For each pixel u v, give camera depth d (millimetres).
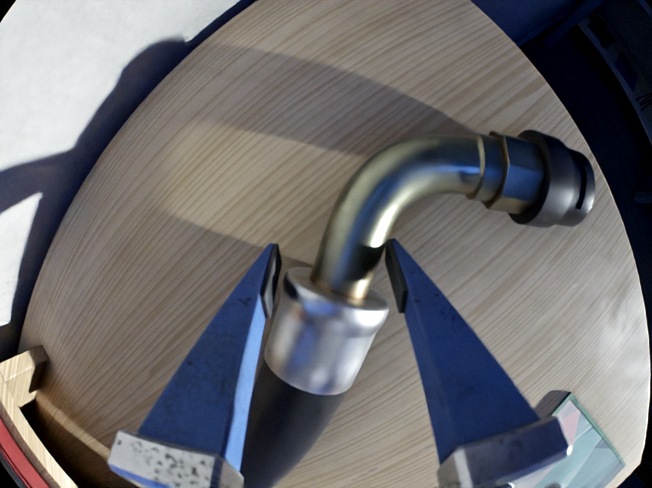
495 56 123
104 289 159
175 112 143
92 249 157
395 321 141
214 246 147
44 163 118
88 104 119
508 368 137
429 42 127
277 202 142
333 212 112
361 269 107
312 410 107
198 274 149
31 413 211
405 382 144
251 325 80
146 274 153
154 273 153
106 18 80
